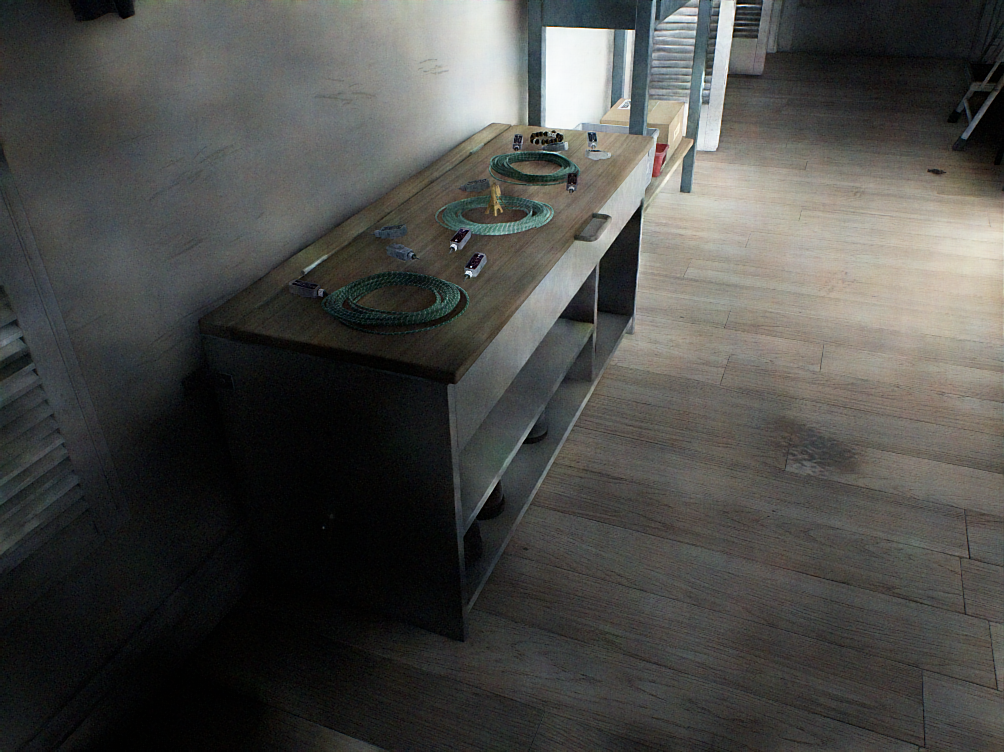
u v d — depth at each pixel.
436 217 1.345
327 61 1.252
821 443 1.580
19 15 0.786
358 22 1.309
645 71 1.867
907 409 1.670
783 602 1.248
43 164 0.837
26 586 0.897
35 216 0.839
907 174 2.871
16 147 0.807
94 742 1.041
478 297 1.100
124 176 0.934
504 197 1.397
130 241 0.959
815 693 1.113
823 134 3.303
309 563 1.244
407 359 0.966
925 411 1.663
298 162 1.230
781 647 1.178
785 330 1.959
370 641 1.203
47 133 0.835
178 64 0.978
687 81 3.074
